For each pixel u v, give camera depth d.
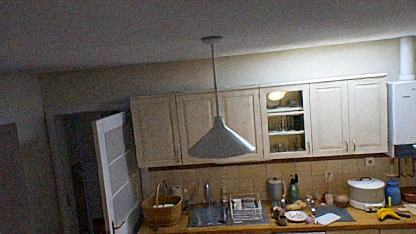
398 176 3.123
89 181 5.331
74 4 0.669
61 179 3.523
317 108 2.902
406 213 2.845
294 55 3.161
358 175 3.262
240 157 3.017
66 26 0.902
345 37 2.354
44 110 3.451
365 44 3.096
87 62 2.382
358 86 2.847
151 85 3.320
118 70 3.327
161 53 2.112
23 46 1.238
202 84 3.274
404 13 1.335
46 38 1.088
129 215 3.083
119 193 2.923
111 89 3.361
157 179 3.445
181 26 1.067
